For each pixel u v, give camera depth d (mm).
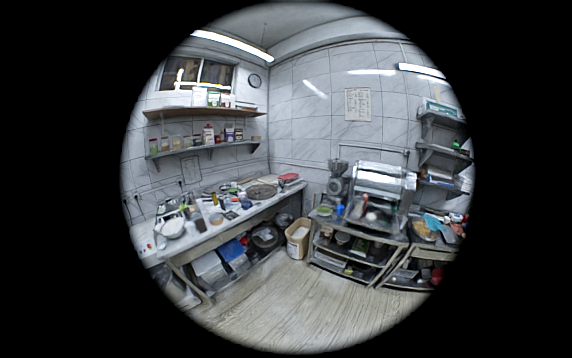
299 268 1217
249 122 1584
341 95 1119
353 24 537
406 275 644
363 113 1046
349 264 1069
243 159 1645
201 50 591
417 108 672
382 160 1063
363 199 800
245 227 937
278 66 1445
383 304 554
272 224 1839
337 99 1161
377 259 781
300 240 1204
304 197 1804
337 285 944
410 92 657
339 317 564
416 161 829
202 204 888
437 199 707
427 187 784
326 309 677
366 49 715
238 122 1436
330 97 1199
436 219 619
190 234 545
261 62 1371
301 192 1704
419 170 823
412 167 870
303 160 1653
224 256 904
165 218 557
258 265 1219
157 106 506
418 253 501
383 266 689
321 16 569
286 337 392
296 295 859
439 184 545
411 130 789
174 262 386
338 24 626
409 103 711
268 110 1800
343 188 1156
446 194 621
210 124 1118
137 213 447
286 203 1402
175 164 857
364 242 975
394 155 971
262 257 1198
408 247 579
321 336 391
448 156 558
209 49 658
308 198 1764
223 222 771
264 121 1811
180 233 498
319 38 853
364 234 735
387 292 674
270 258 1352
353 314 561
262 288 912
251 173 1806
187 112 762
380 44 584
